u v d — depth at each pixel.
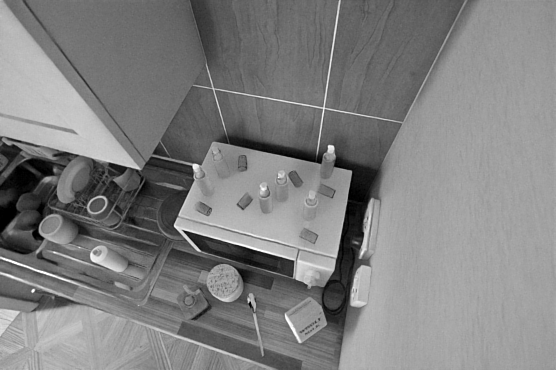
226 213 0.817
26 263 1.027
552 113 0.219
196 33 0.646
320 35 0.573
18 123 0.537
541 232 0.204
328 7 0.523
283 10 0.551
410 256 0.458
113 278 0.997
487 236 0.267
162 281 0.982
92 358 1.652
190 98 0.854
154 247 1.047
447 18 0.484
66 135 0.522
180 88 0.633
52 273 1.005
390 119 0.709
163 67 0.558
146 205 1.133
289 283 0.964
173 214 1.057
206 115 0.904
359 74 0.625
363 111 0.711
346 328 0.862
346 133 0.796
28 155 1.272
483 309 0.249
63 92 0.399
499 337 0.222
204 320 0.917
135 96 0.500
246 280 0.974
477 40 0.385
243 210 0.820
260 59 0.664
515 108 0.267
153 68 0.530
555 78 0.224
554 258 0.188
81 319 1.758
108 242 1.059
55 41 0.345
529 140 0.238
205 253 1.025
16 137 0.604
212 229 0.797
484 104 0.328
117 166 1.108
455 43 0.468
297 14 0.550
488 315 0.241
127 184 1.064
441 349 0.303
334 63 0.619
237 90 0.771
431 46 0.531
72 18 0.359
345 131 0.790
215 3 0.576
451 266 0.321
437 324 0.323
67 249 1.055
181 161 1.220
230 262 1.006
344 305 0.919
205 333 0.898
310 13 0.541
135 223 1.097
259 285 0.964
